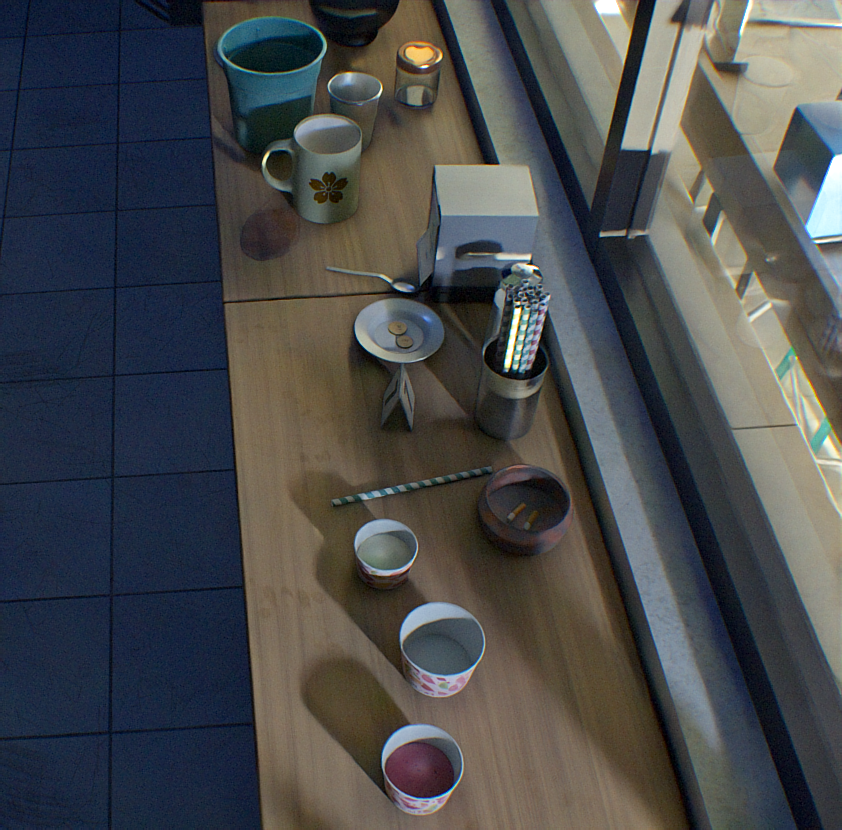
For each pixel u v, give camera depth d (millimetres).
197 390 2807
